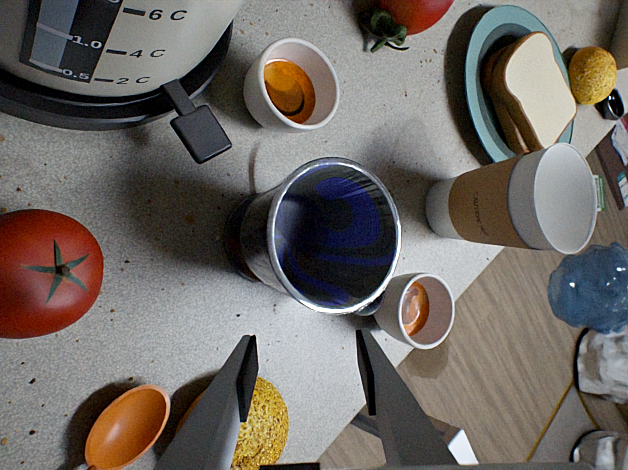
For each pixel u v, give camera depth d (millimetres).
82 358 254
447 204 392
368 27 387
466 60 432
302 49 296
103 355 260
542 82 471
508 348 2020
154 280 277
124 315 267
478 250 458
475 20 471
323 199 300
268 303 321
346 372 357
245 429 268
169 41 194
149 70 217
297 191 296
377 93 390
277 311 324
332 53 364
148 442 260
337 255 304
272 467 65
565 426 2244
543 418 2144
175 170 288
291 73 308
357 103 376
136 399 263
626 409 2501
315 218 315
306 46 293
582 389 2269
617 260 2647
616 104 626
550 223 388
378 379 125
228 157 308
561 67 533
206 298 295
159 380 277
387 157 393
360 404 363
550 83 480
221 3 182
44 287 198
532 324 2135
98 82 217
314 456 337
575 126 579
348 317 361
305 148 345
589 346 2263
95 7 161
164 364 279
